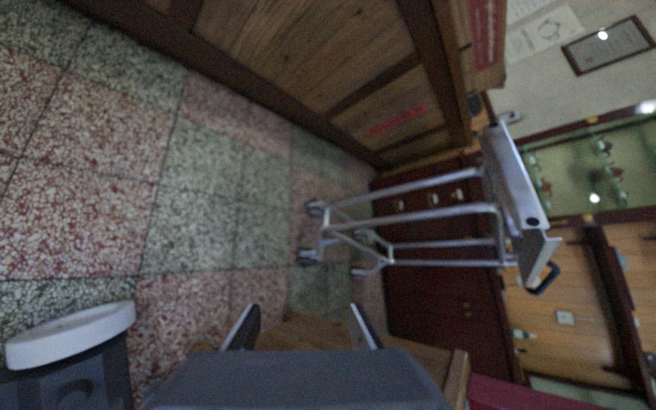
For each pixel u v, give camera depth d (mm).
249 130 962
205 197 739
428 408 56
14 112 426
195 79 804
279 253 941
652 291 891
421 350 497
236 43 697
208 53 703
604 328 990
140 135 622
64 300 434
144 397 67
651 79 971
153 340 540
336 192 1432
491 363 1076
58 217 455
